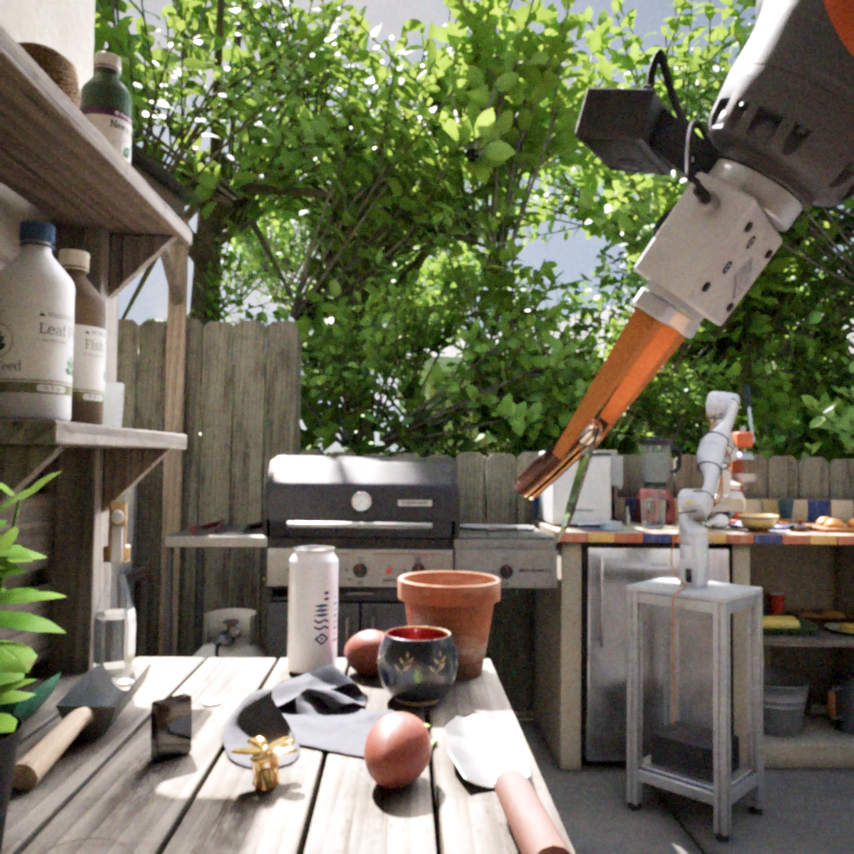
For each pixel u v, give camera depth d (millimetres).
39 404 750
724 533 2962
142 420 3528
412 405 5562
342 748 762
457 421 5509
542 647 3320
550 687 3134
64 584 1036
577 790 2751
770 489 3597
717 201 430
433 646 895
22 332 745
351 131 6298
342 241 6418
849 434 5170
